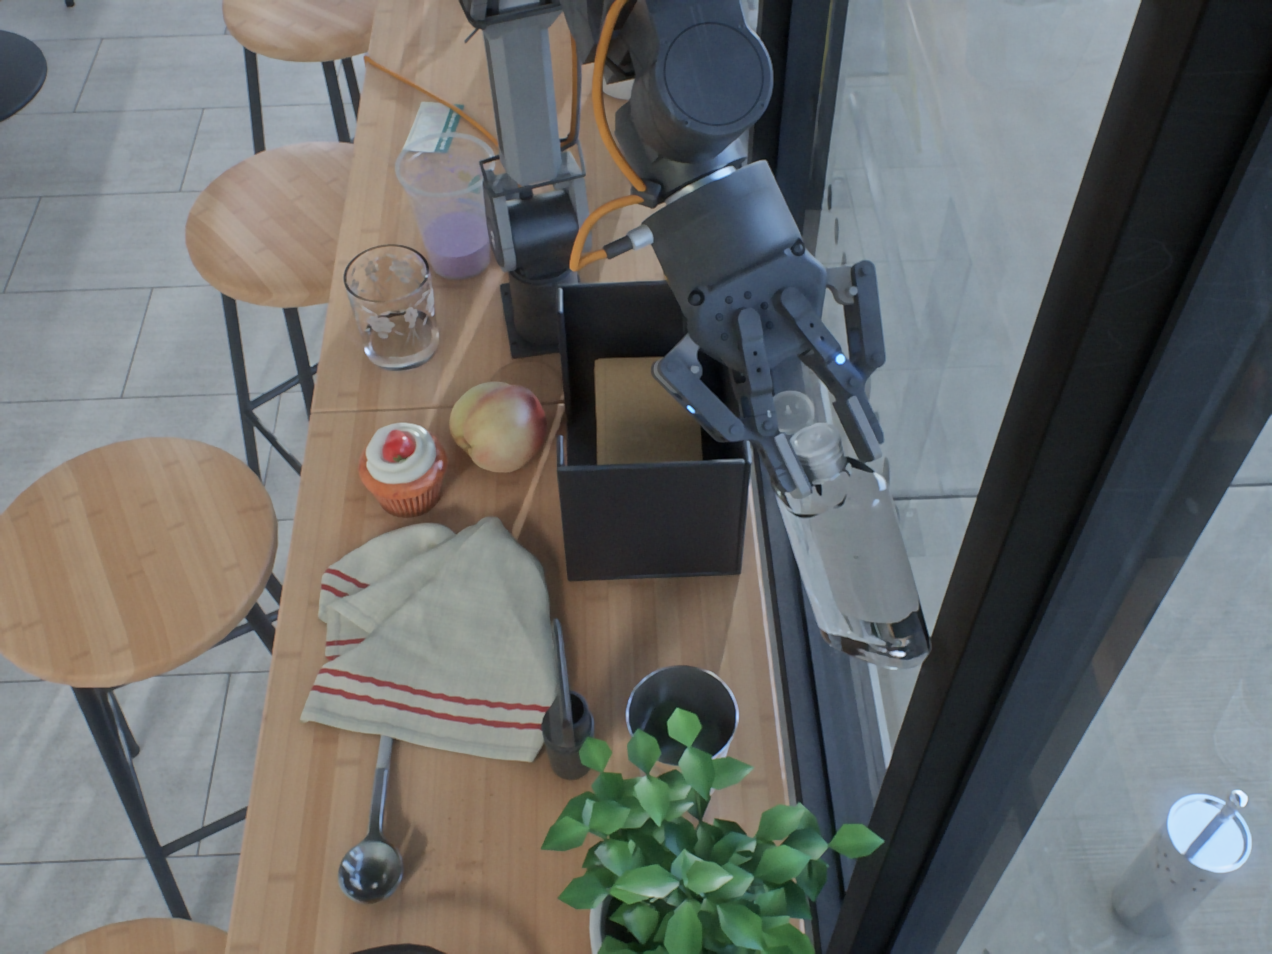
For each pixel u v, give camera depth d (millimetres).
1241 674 2027
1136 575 716
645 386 1084
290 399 2412
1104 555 684
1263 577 2140
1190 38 445
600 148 1406
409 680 985
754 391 672
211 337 2517
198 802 1911
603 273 1281
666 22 588
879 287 2585
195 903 1816
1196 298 533
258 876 900
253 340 2510
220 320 2546
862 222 2709
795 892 720
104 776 1938
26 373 2462
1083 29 3146
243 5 2080
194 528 1424
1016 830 1004
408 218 1337
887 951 1225
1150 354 571
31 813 1903
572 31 683
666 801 738
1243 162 482
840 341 2492
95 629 1343
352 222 1334
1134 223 509
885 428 2352
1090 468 636
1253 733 1963
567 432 1146
